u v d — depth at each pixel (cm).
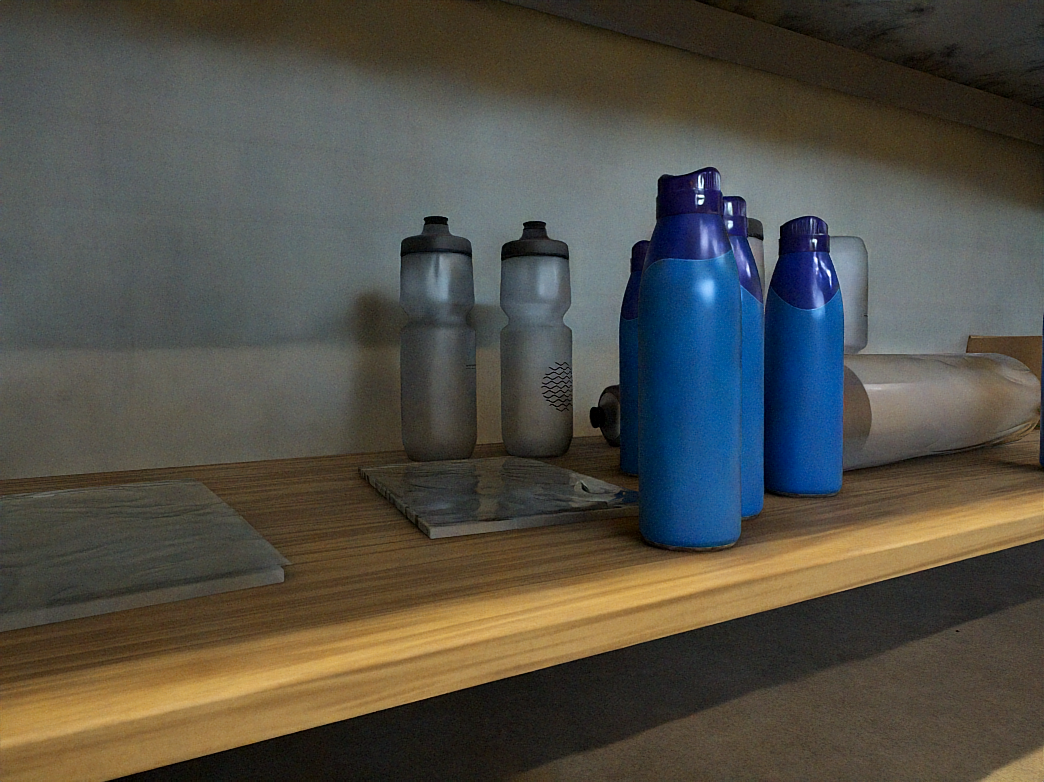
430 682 23.4
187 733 19.9
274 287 77.5
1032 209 152.9
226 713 20.4
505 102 90.3
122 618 26.5
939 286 137.4
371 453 73.8
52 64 67.0
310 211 79.1
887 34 106.4
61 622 26.2
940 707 55.9
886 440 79.6
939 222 136.6
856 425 57.6
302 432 79.5
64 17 67.3
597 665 64.3
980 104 129.1
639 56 100.3
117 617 26.6
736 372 34.5
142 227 71.1
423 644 23.7
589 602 27.6
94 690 20.6
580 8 86.7
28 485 56.5
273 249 77.3
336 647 23.5
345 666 22.1
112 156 69.6
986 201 144.2
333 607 27.4
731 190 109.9
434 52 85.5
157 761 19.5
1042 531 42.5
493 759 49.4
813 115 118.3
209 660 22.6
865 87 113.3
